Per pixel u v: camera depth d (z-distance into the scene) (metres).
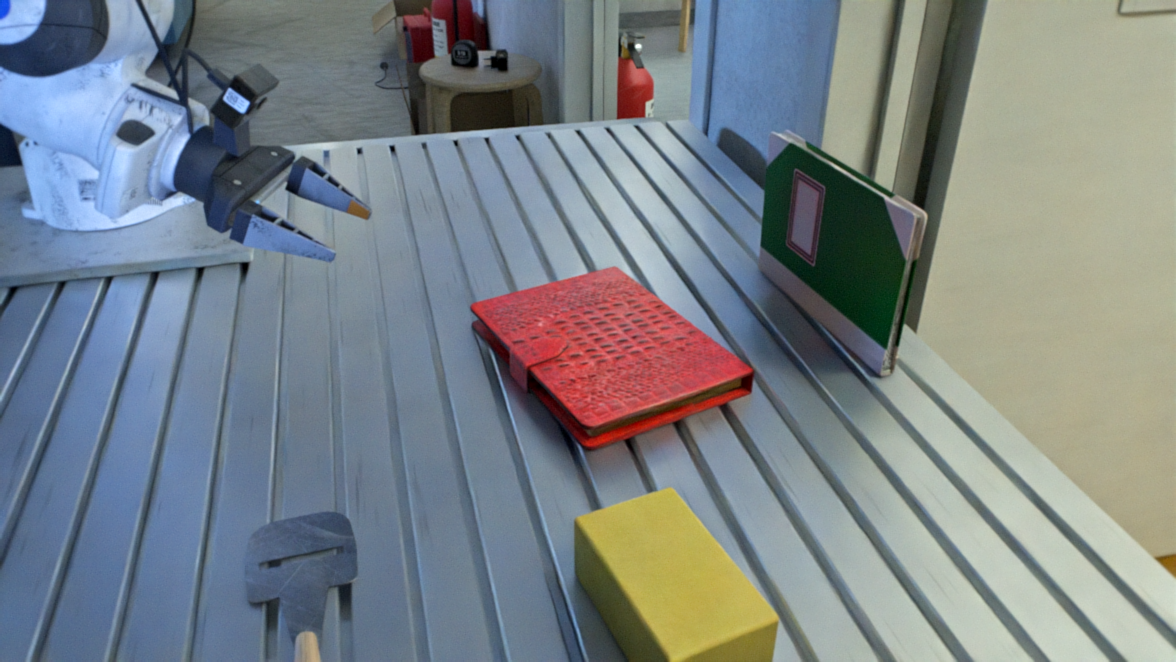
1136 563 0.627
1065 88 1.097
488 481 0.696
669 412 0.761
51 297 0.935
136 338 0.888
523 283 0.961
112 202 0.716
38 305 0.917
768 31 1.234
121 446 0.729
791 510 0.679
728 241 1.048
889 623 0.582
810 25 1.096
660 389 0.754
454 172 1.221
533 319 0.848
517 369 0.794
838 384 0.807
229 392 0.813
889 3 1.042
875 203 0.779
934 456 0.730
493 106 2.820
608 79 2.426
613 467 0.710
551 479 0.698
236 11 5.151
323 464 0.711
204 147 0.760
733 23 1.341
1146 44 1.091
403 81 4.031
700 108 1.478
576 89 2.418
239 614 0.586
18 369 0.828
